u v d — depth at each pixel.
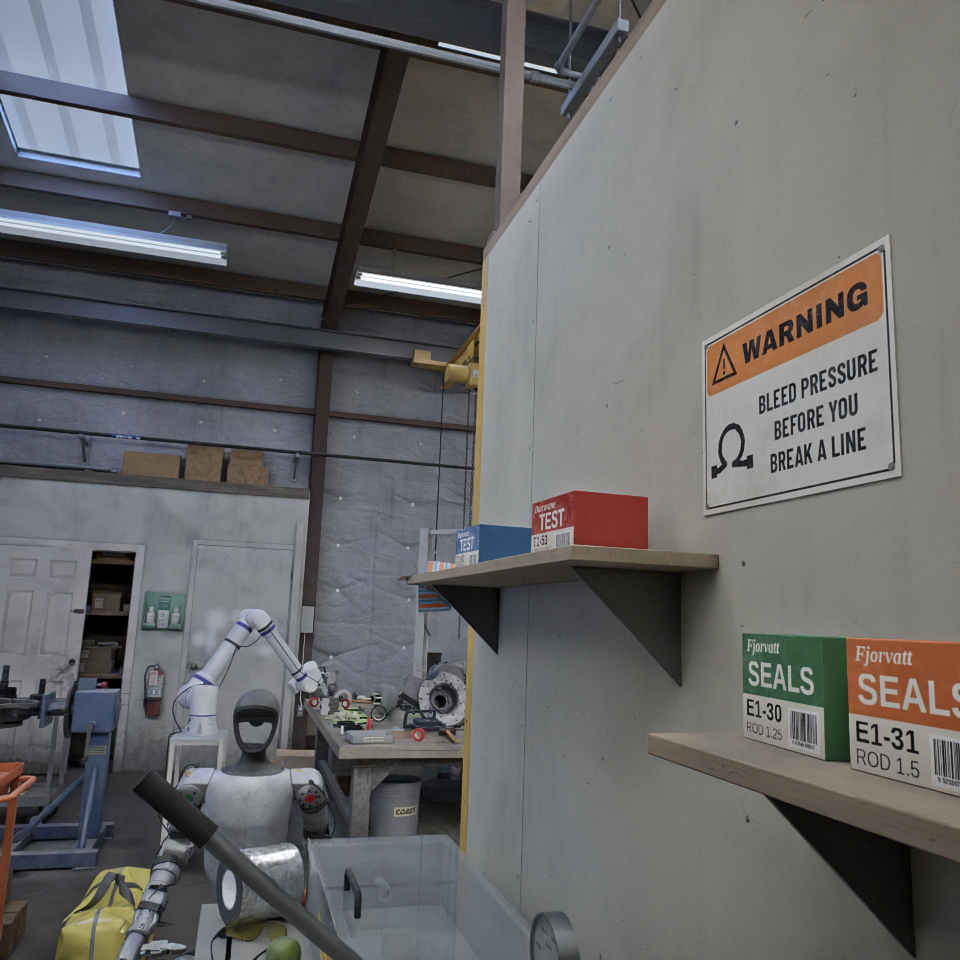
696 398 1.156
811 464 0.904
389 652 8.553
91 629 8.431
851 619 0.828
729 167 1.123
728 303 1.097
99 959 3.024
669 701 1.159
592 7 2.506
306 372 8.759
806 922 0.854
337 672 7.584
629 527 1.170
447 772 6.340
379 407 8.921
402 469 8.895
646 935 1.166
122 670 7.770
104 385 8.153
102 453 8.052
